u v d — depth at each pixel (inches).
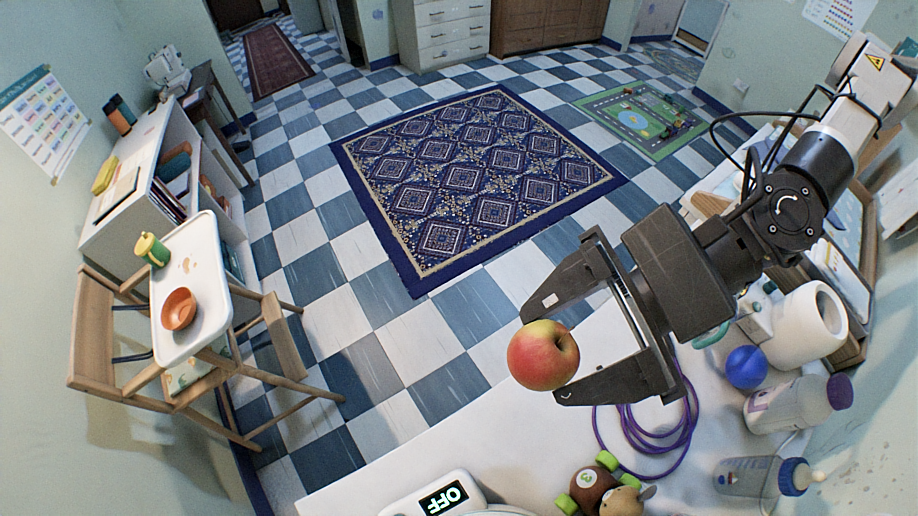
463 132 80.88
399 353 50.58
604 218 65.26
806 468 6.89
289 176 74.03
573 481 11.98
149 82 53.06
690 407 14.11
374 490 12.56
